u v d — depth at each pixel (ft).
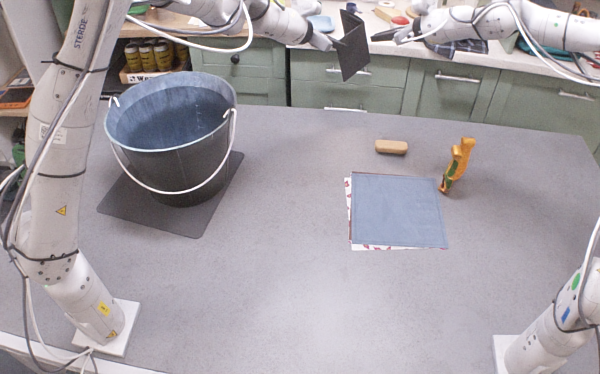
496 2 2.162
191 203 3.314
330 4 4.749
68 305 2.057
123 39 6.066
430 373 2.371
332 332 2.593
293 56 4.318
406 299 2.751
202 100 3.501
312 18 4.324
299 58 4.327
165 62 5.252
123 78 5.159
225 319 2.658
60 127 1.490
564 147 3.908
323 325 2.629
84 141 1.617
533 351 2.018
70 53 1.373
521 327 2.550
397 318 2.652
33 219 1.621
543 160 3.758
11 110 5.900
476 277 2.855
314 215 3.291
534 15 2.089
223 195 3.439
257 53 4.611
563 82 4.013
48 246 1.701
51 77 1.401
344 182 3.547
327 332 2.593
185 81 3.423
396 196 3.410
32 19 5.444
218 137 2.954
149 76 5.131
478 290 2.777
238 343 2.538
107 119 2.955
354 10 4.513
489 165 3.700
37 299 2.700
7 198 6.521
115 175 3.624
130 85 5.196
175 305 2.723
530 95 4.245
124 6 1.444
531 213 3.276
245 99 5.114
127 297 2.754
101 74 1.538
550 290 2.739
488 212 3.293
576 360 2.334
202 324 2.628
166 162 2.829
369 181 3.535
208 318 2.660
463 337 2.530
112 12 1.401
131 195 3.441
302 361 2.455
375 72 4.333
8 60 6.552
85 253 3.010
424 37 2.669
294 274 2.909
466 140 3.192
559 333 1.773
